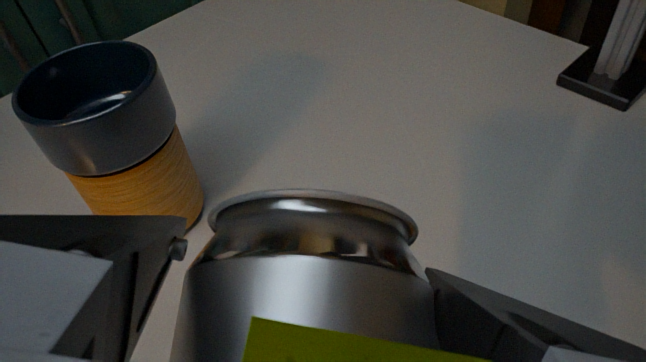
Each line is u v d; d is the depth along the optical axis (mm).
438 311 134
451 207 355
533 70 453
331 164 396
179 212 343
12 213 392
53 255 74
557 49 470
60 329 61
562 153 381
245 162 407
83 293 68
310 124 431
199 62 513
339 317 101
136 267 93
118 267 79
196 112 457
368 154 400
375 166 390
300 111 444
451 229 343
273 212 118
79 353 69
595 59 435
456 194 363
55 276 70
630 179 358
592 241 326
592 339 101
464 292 121
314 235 110
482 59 471
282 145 416
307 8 568
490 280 314
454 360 56
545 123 405
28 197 403
